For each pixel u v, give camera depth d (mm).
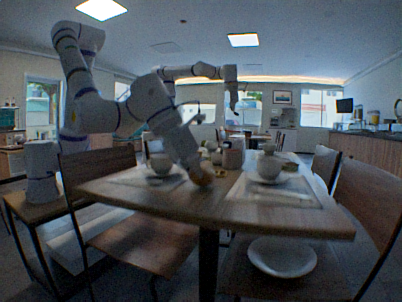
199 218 404
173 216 423
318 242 754
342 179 742
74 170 717
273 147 1210
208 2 2402
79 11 2233
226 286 546
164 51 4410
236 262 666
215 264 673
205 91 7563
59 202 775
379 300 702
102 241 743
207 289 683
